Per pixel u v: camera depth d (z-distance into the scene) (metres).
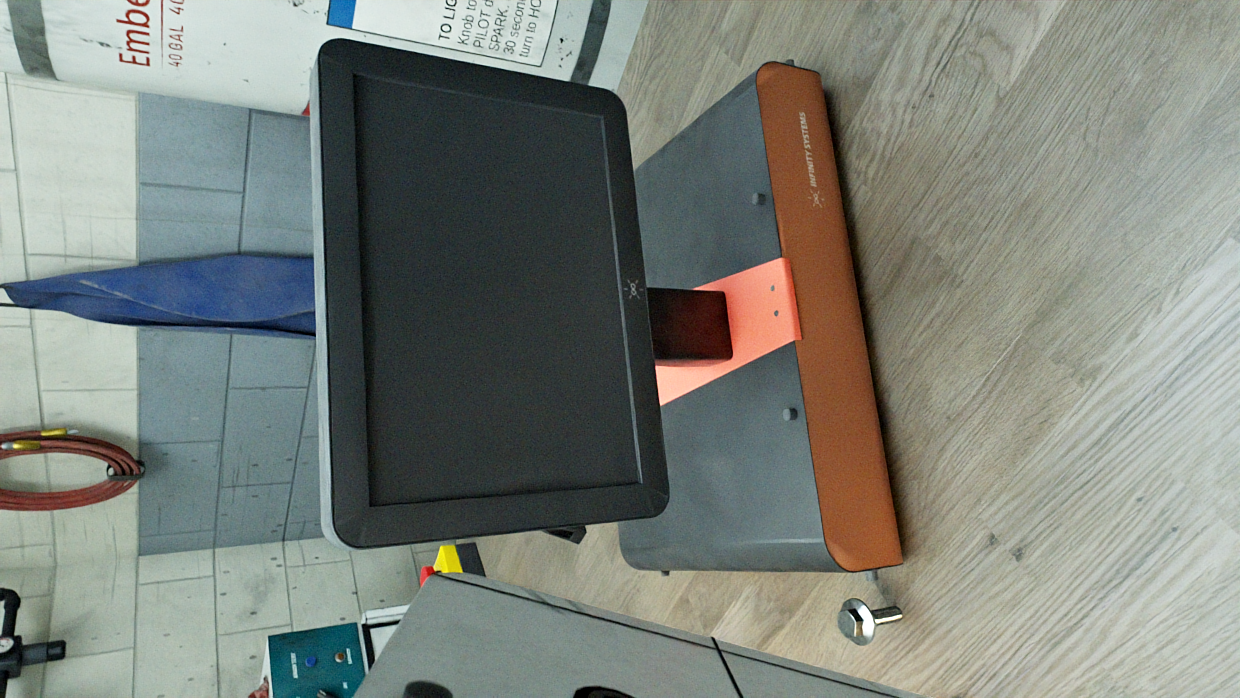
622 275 0.458
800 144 0.552
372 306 0.387
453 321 0.405
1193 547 0.384
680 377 0.614
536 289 0.432
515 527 0.394
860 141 0.568
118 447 2.104
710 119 0.588
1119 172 0.416
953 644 0.498
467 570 1.193
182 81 1.084
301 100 1.159
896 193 0.540
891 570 0.540
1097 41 0.426
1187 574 0.386
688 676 0.096
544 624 0.099
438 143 0.424
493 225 0.428
